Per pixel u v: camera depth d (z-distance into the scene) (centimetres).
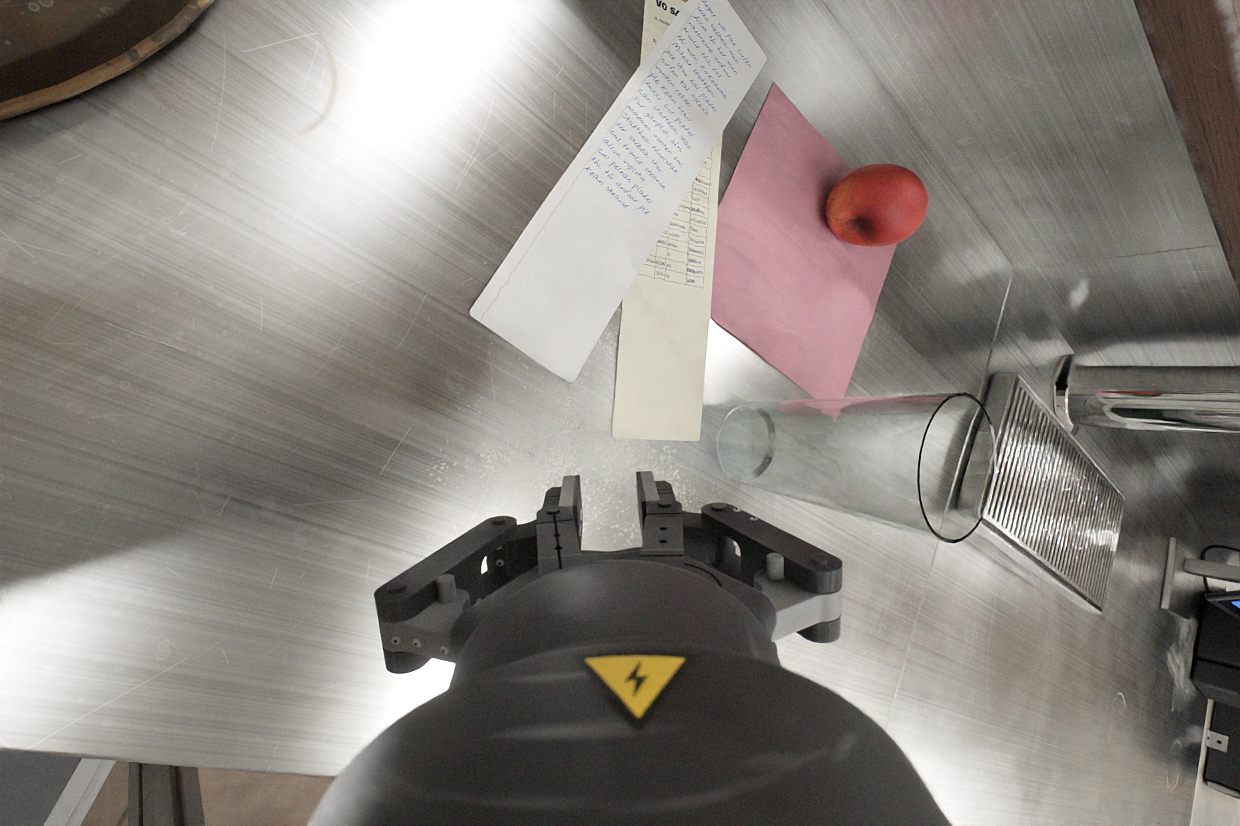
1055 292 70.5
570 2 34.7
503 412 32.9
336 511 28.1
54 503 22.5
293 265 26.9
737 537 20.6
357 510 28.7
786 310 46.2
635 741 7.0
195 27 24.6
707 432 41.8
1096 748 89.3
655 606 12.0
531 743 7.2
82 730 23.1
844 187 44.9
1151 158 50.5
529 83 33.3
